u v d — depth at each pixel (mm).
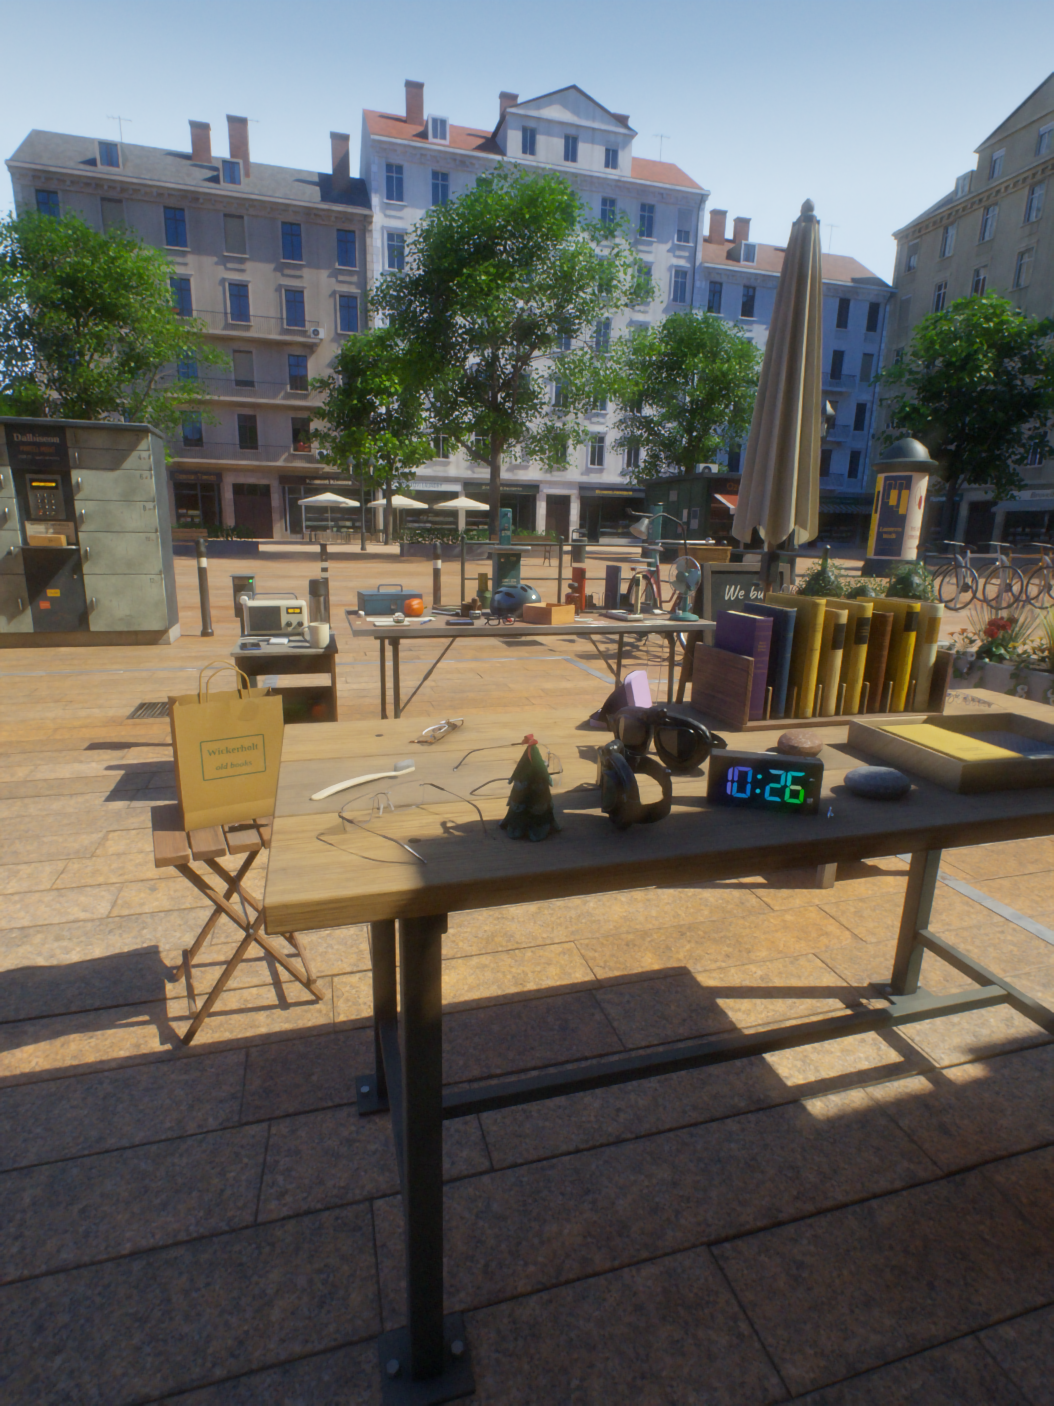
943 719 1255
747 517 3237
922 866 1677
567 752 1150
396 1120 1132
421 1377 942
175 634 6743
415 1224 879
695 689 1441
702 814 910
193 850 1447
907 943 1731
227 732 1535
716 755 927
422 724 1294
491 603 3077
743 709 1282
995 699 1593
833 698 1352
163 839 1492
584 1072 1242
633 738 1104
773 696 1325
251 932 1540
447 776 1028
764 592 3407
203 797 1539
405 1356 971
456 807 916
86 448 5949
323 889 703
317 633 2846
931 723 1252
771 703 1331
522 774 824
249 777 1583
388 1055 1270
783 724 1312
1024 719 1262
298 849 788
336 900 694
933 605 1366
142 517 6165
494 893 740
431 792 965
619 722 1129
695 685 1440
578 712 1402
